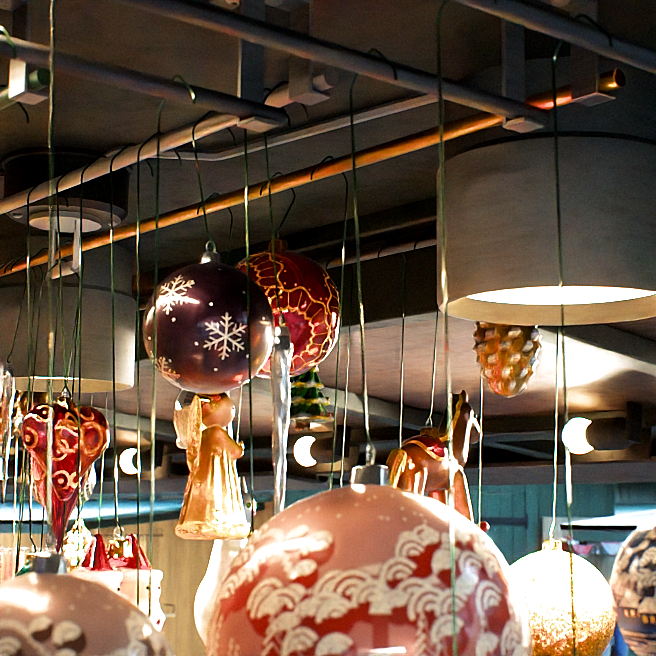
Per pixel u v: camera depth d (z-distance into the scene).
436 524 0.420
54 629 0.340
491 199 0.618
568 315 0.713
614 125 0.615
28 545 8.852
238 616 0.412
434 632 0.394
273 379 0.548
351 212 0.930
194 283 0.573
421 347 1.461
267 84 0.660
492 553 0.428
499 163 0.617
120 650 0.344
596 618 0.715
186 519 0.719
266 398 1.910
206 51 0.614
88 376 1.008
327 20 0.575
